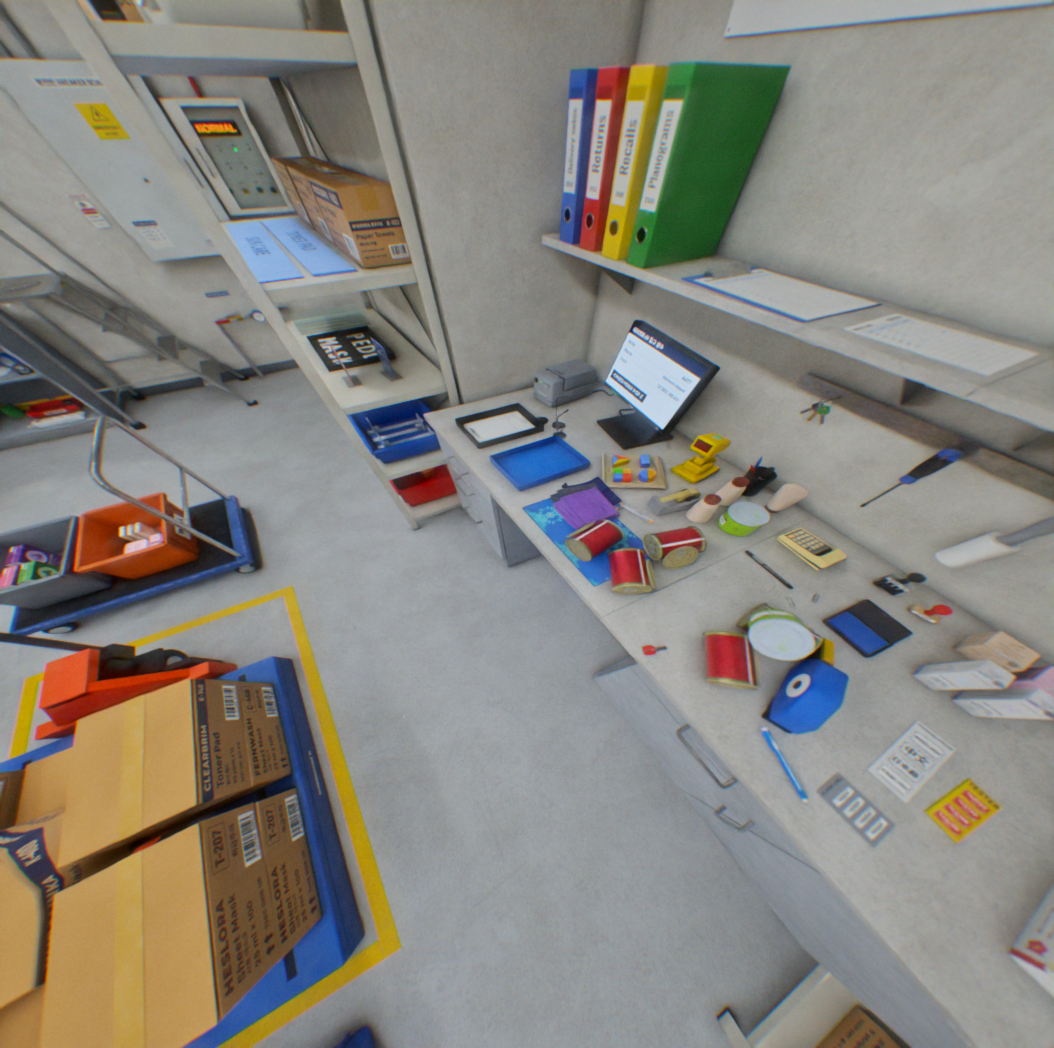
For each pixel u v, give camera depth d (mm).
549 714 1413
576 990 976
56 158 1856
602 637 1615
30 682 1487
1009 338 554
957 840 560
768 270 772
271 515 2084
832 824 573
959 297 582
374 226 885
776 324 615
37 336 2355
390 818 1209
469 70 687
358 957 1013
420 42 635
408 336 1545
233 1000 686
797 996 904
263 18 604
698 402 1117
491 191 859
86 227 2080
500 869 1129
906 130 539
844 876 535
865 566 889
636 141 648
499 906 1077
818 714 601
